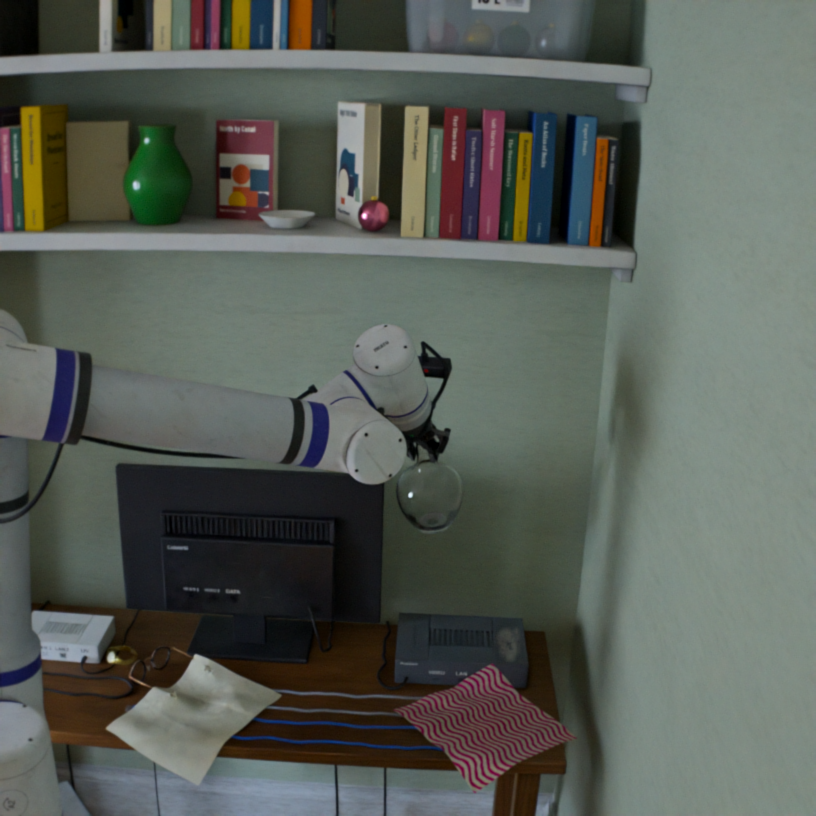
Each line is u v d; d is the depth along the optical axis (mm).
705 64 1367
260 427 1496
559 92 1999
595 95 1998
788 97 1024
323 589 2170
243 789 2637
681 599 1446
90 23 1963
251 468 2321
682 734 1388
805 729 931
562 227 1976
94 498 2360
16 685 1611
